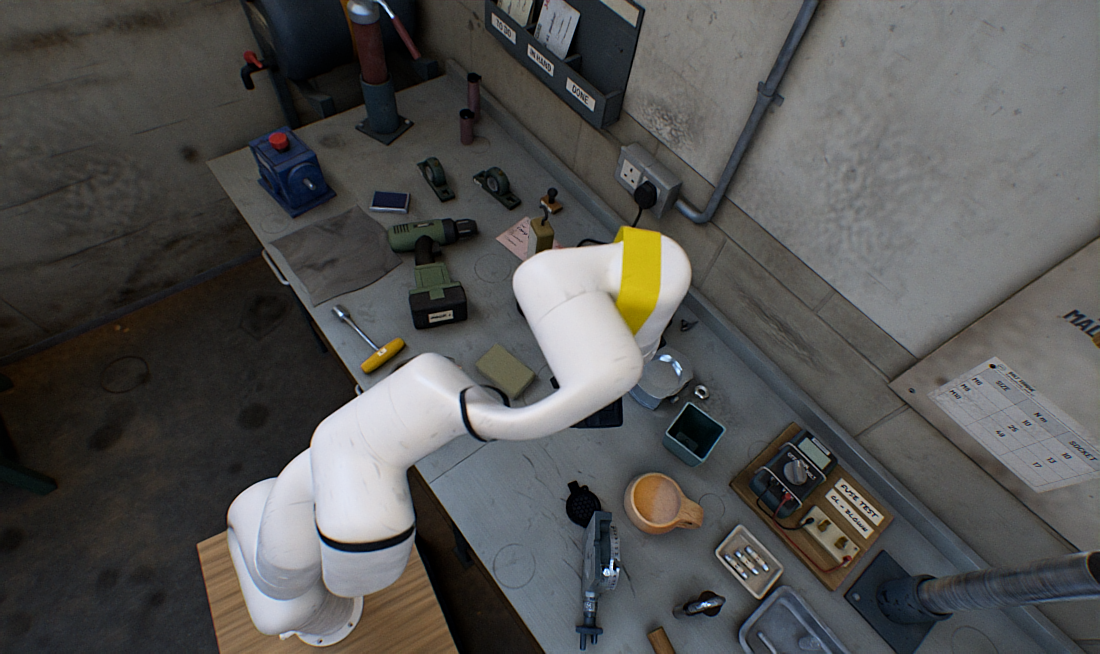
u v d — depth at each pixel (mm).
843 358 1044
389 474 512
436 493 1021
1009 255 740
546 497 1040
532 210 1404
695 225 1177
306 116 2008
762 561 1006
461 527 996
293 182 1240
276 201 1325
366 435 503
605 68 1145
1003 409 833
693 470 1099
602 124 1170
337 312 1166
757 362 1206
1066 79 615
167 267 2084
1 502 1749
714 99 978
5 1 1339
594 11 1089
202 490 1824
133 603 1646
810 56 810
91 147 1648
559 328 453
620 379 443
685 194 1154
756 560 1008
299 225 1300
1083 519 828
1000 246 742
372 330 1180
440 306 1143
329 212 1330
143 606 1645
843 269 947
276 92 1824
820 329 1053
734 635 954
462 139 1488
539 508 1028
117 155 1705
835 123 831
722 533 1041
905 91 737
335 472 500
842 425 1134
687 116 1045
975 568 1022
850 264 931
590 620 910
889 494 1095
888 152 792
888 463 1088
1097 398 731
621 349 443
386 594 1054
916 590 919
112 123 1637
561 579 969
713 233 1148
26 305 1861
